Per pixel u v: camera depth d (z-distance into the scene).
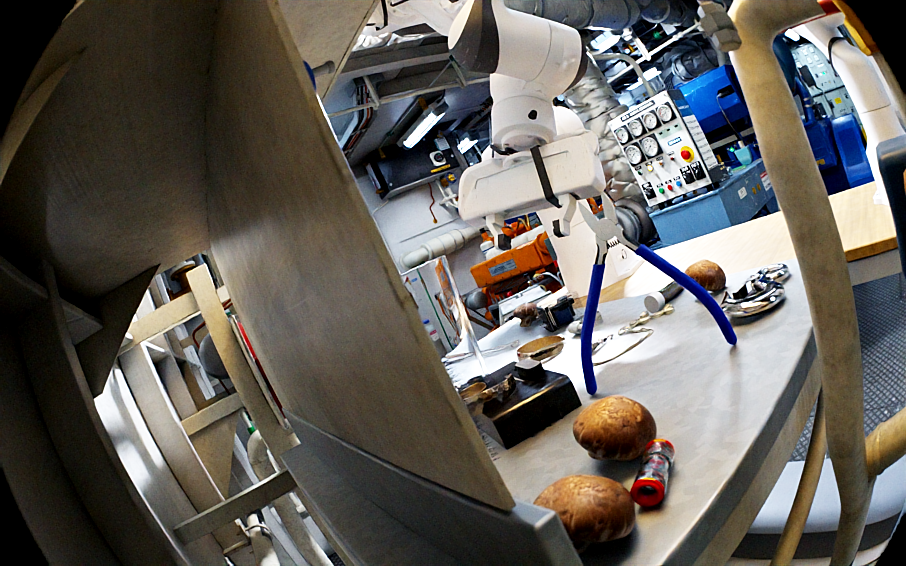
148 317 0.721
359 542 0.285
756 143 2.938
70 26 0.086
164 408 0.763
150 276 0.538
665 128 1.626
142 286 0.531
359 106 2.531
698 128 1.601
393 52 2.411
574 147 0.548
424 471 0.190
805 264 0.151
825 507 0.629
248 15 0.143
